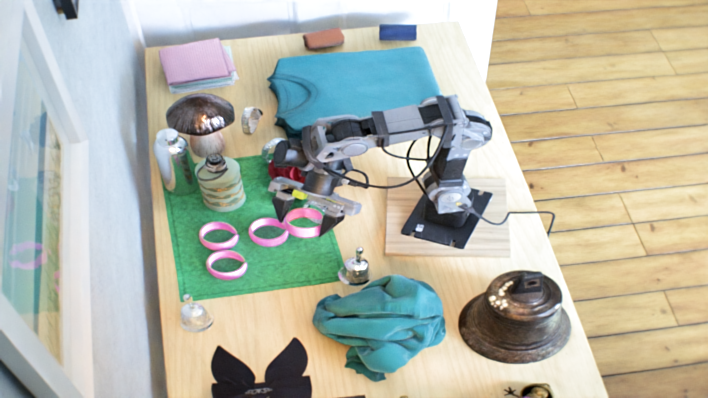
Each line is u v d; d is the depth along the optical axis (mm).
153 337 1996
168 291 1965
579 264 2893
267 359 1857
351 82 2283
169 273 1995
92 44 1843
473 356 1854
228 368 1840
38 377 937
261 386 1791
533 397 1727
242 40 2474
